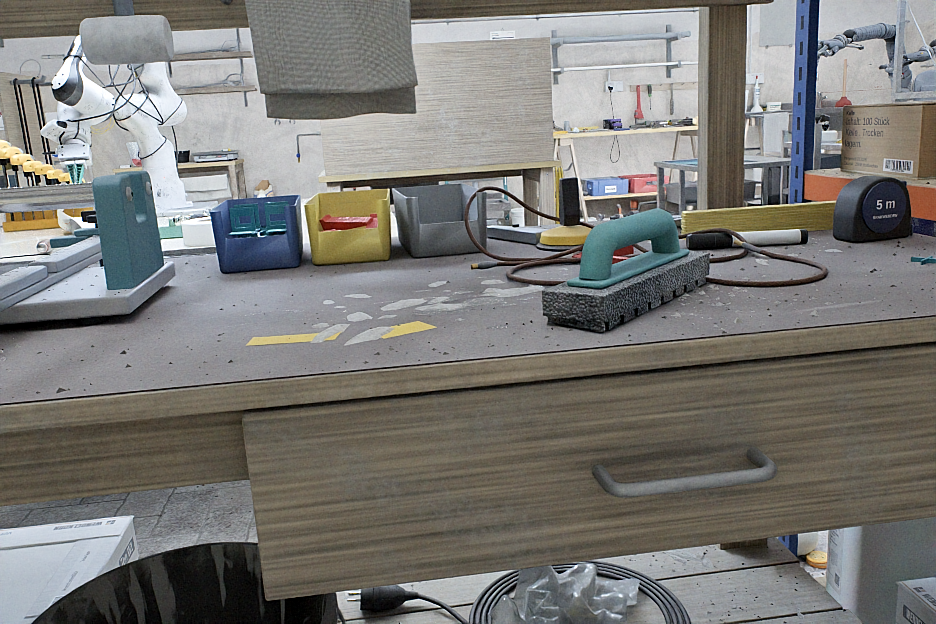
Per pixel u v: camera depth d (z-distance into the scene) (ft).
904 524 4.179
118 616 2.863
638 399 1.917
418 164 11.354
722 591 3.829
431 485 1.896
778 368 1.947
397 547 1.920
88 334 2.280
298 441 1.829
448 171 11.431
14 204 2.422
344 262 3.181
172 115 8.996
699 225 3.266
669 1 3.739
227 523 6.675
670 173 22.896
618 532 1.990
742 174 4.041
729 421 1.962
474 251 3.245
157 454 1.924
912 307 2.040
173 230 7.319
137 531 6.631
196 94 21.216
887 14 23.187
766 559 4.074
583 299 1.978
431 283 2.704
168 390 1.753
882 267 2.530
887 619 4.305
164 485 1.943
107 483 1.923
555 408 1.894
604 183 21.159
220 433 1.933
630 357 1.876
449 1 3.612
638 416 1.927
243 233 3.267
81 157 7.612
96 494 1.926
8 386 1.832
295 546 1.885
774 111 21.251
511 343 1.934
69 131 7.617
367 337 2.047
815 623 3.555
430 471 1.888
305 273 3.032
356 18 3.352
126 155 21.325
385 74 3.412
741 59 3.911
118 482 1.926
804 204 3.284
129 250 2.455
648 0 3.726
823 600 3.714
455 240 3.216
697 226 3.258
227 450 1.944
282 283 2.862
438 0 3.605
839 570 4.438
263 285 2.846
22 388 1.811
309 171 22.034
